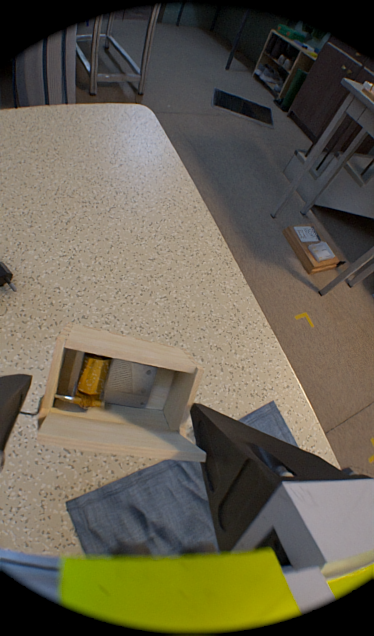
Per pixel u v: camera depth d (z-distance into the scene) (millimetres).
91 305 278
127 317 283
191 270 330
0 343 239
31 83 1271
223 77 2376
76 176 350
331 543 50
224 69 2491
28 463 206
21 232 294
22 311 257
